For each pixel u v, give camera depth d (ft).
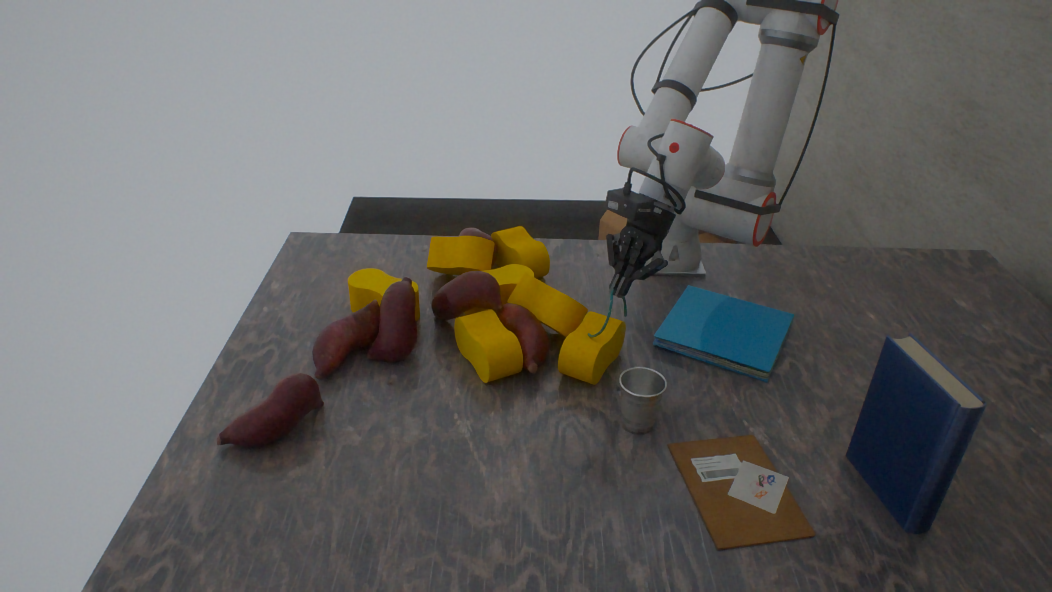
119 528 3.445
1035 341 4.915
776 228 11.189
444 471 3.799
